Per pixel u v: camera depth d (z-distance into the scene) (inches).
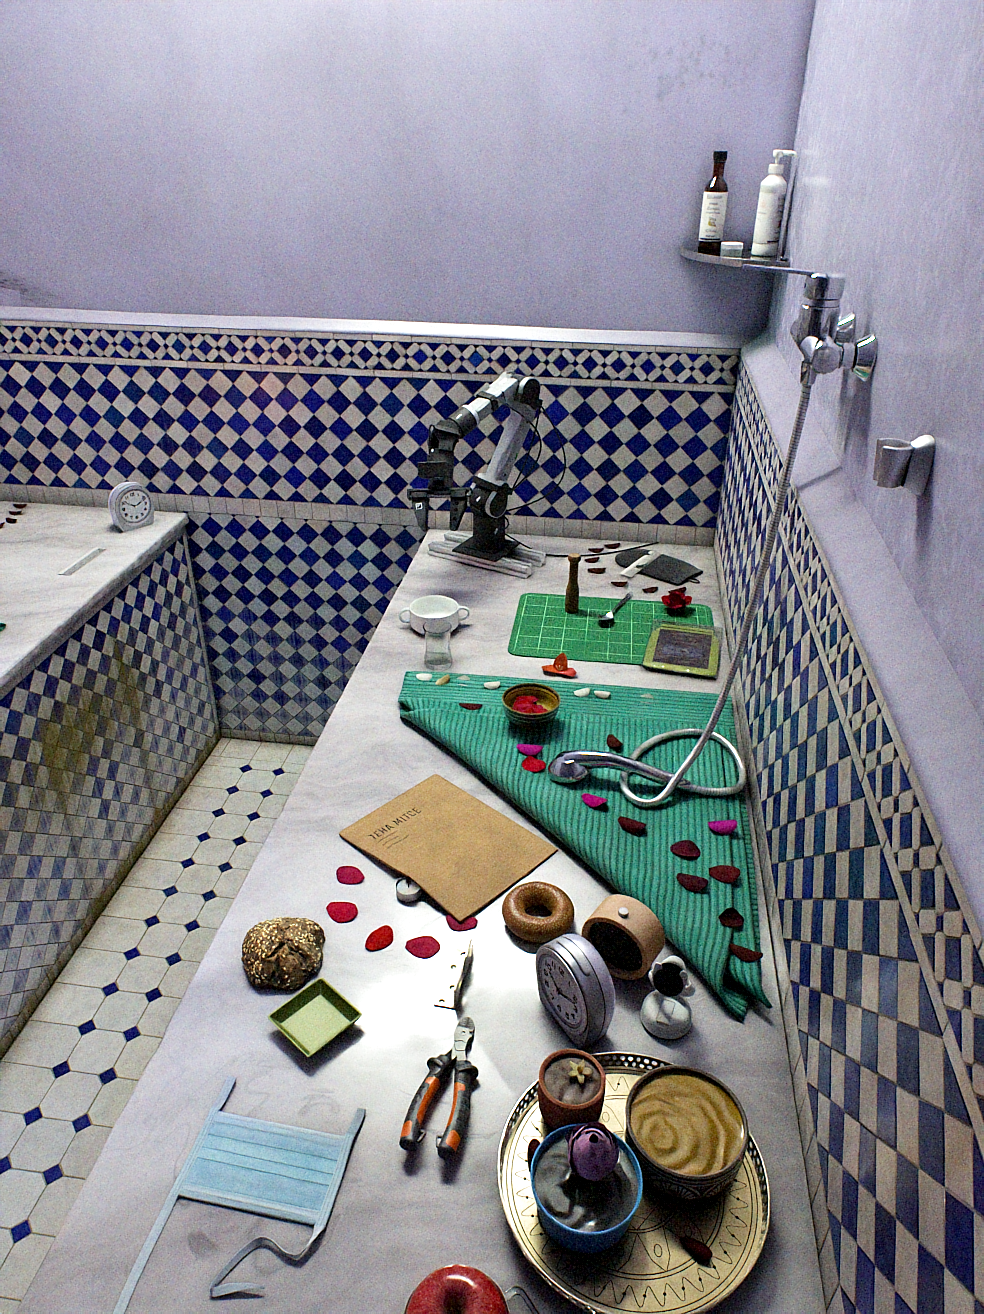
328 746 66.58
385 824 59.01
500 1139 41.26
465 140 82.90
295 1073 43.99
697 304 87.01
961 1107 25.52
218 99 84.06
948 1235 25.63
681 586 89.58
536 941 50.53
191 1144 40.93
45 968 85.02
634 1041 45.68
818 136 68.46
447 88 81.07
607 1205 36.18
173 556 103.49
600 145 81.60
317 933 50.53
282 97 83.24
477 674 75.26
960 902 26.85
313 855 56.85
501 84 80.34
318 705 115.74
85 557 93.81
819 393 60.79
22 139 88.15
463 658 77.44
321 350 93.25
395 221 87.11
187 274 92.31
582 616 83.84
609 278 86.96
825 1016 39.42
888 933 32.59
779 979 48.60
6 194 90.91
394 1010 47.12
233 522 104.47
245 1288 35.73
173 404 98.42
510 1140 40.41
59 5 82.10
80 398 99.55
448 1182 39.59
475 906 52.91
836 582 43.99
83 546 96.43
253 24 80.72
